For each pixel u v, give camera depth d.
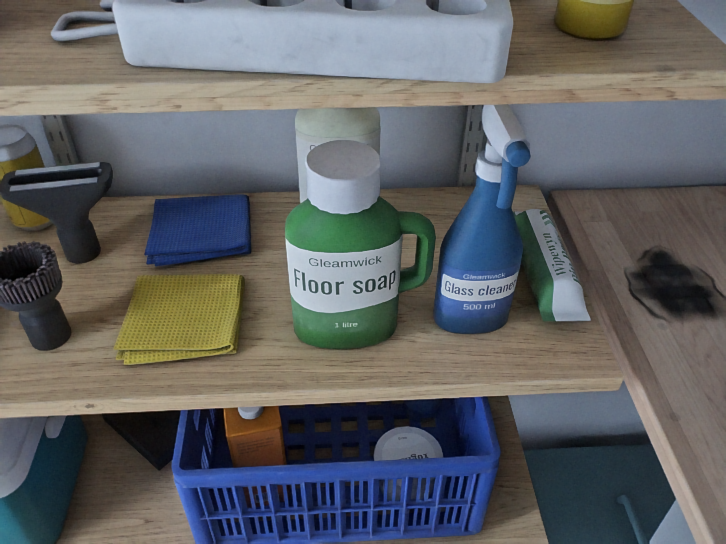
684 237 0.873
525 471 1.019
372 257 0.616
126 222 0.857
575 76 0.448
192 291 0.746
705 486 0.606
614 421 1.358
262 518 0.960
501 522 0.958
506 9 0.420
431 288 0.769
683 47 0.479
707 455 0.630
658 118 0.886
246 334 0.714
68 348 0.698
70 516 0.961
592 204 0.926
